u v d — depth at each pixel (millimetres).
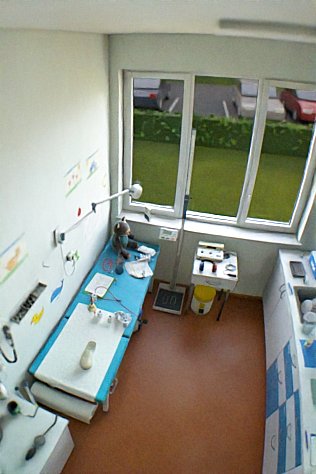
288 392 1345
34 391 1645
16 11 787
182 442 1504
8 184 1479
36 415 1255
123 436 1619
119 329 2082
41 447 1059
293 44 1980
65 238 2213
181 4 727
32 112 1622
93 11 901
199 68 2393
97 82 2499
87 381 1641
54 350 1900
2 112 1376
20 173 1573
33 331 1838
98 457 1451
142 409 1846
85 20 1206
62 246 2175
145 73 2745
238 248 2784
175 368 2211
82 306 2337
